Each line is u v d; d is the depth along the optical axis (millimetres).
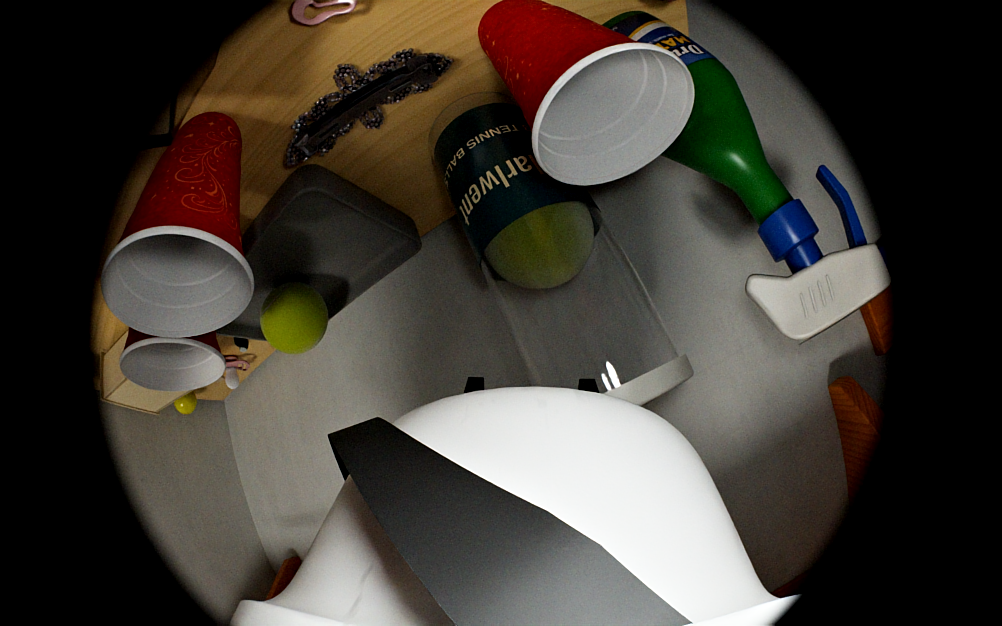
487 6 126
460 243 321
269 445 415
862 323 160
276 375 420
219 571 311
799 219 105
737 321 216
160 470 312
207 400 460
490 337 296
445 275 323
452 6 121
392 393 330
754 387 204
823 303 103
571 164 148
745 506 191
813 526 155
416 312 331
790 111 194
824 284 102
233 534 379
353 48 127
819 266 103
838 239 176
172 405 385
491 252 181
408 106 181
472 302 307
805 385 184
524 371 280
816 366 181
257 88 119
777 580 157
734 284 220
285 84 127
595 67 143
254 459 432
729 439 207
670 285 241
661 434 51
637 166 148
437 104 188
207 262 136
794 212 107
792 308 115
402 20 121
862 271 85
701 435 217
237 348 351
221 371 173
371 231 268
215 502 382
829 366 175
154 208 74
